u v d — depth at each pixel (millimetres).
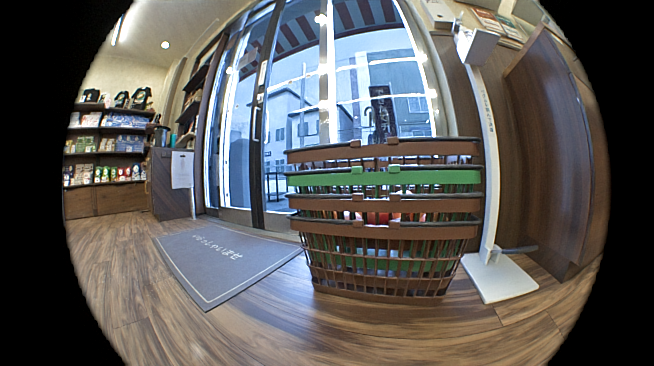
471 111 473
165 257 424
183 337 139
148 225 769
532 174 326
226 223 1110
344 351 205
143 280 229
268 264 547
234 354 158
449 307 269
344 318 300
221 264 496
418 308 298
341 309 332
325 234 378
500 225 449
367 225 315
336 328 269
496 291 237
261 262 558
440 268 287
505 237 436
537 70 146
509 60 327
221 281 390
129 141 1094
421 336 211
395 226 286
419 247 305
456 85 483
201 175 1373
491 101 428
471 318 206
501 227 446
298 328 265
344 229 326
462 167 237
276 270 517
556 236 167
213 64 1258
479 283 300
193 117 1675
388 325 263
